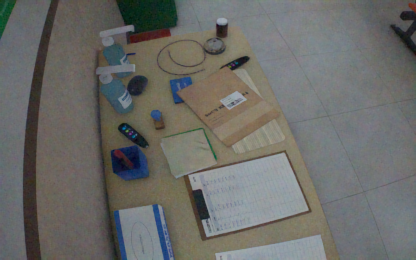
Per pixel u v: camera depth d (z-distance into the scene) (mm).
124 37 1889
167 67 1001
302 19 2163
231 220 729
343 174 1511
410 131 1618
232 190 770
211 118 882
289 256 674
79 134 704
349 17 2181
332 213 1407
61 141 584
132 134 860
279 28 2108
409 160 1521
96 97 936
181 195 774
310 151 1591
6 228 319
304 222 718
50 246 413
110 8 1536
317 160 1562
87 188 662
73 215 541
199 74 978
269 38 2052
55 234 444
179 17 2218
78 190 605
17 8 461
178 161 810
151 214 674
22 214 368
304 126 1672
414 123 1645
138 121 896
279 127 860
